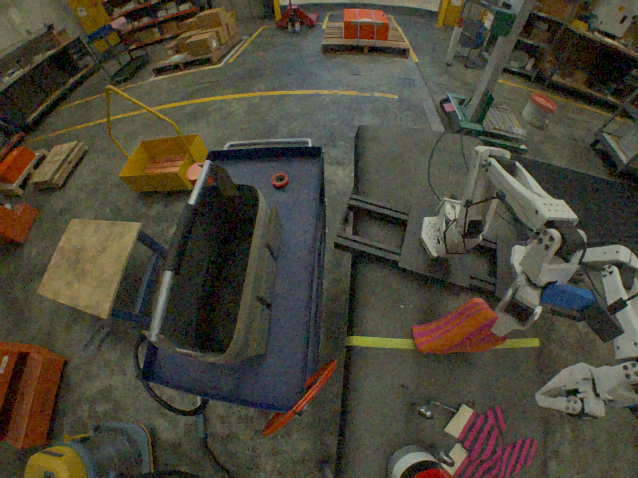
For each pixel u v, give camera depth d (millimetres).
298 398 494
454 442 323
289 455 872
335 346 1115
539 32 1928
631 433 671
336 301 1220
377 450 333
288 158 840
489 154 270
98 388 985
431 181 597
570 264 173
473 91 2187
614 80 1900
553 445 747
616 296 176
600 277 1138
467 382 373
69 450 515
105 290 889
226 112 2074
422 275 482
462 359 395
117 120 2323
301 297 610
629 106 1261
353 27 2404
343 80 2250
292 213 728
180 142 1632
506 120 1719
